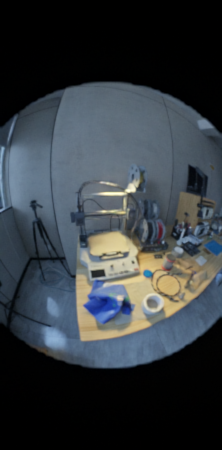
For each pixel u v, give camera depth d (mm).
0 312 293
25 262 1269
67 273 1344
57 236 1418
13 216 1083
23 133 614
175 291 391
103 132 648
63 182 783
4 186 869
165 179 968
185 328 427
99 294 374
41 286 1037
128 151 773
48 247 1409
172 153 836
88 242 740
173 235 911
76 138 629
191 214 885
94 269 526
